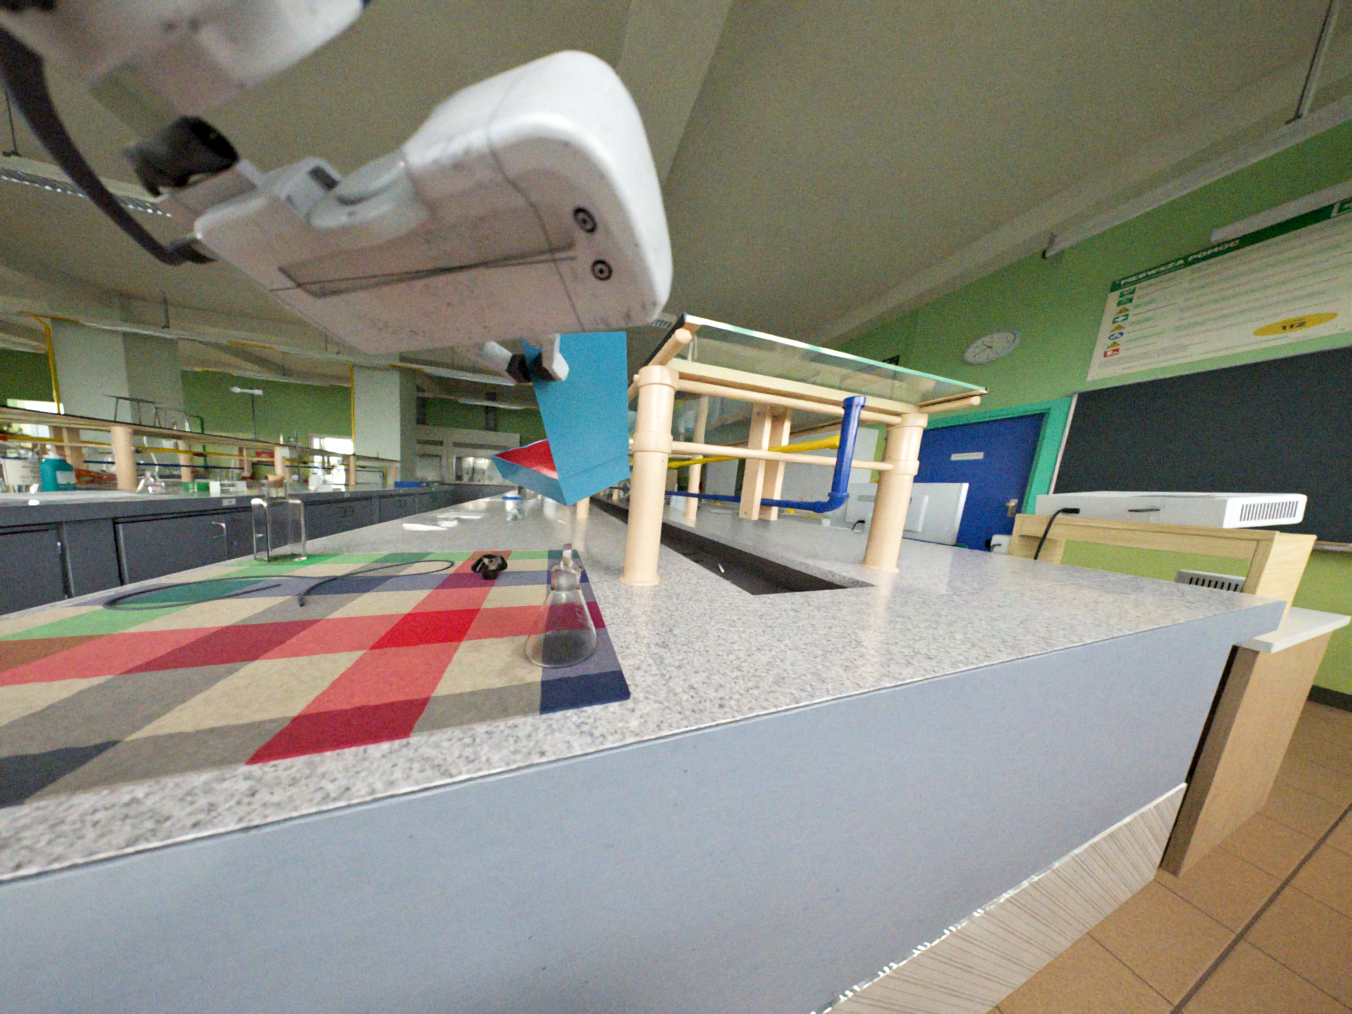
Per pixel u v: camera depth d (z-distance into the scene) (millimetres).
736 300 3181
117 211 116
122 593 330
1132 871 591
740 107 1582
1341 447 1280
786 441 595
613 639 290
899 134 1663
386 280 129
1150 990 496
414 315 145
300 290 138
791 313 3360
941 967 394
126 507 1119
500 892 189
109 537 1097
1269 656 610
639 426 441
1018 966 478
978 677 272
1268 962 533
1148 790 551
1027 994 485
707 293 3092
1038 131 1619
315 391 6331
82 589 1039
